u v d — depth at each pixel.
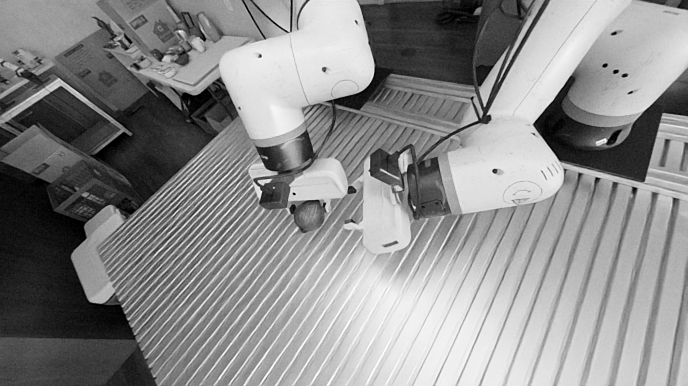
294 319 0.583
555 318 0.451
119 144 3.192
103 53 3.474
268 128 0.370
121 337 1.440
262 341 0.583
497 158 0.317
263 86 0.334
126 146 3.102
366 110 0.883
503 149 0.318
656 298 0.433
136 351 1.513
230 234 0.783
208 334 0.622
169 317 0.681
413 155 0.322
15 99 2.585
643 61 0.404
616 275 0.459
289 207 0.538
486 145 0.338
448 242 0.580
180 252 0.802
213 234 0.804
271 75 0.328
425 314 0.522
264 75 0.328
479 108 0.399
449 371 0.452
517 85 0.346
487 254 0.541
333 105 0.427
